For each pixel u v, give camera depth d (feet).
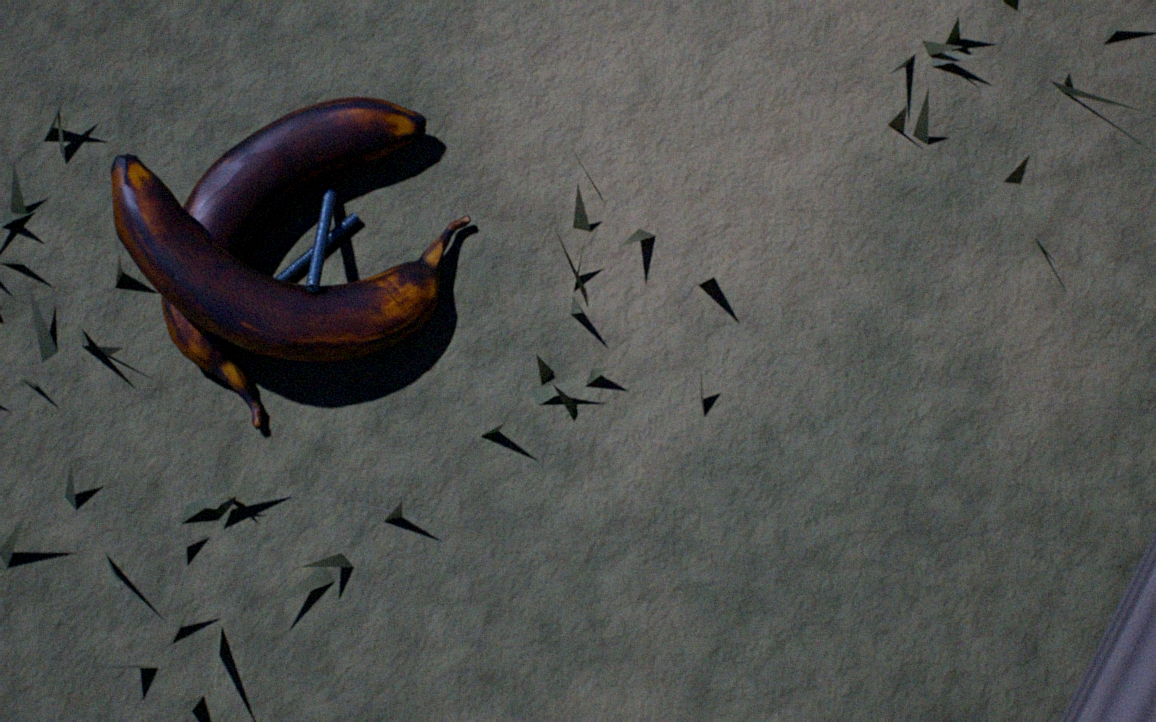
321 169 2.717
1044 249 2.731
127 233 2.524
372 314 2.603
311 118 2.699
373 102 2.723
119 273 2.716
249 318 2.541
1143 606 2.152
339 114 2.705
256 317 2.544
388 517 2.609
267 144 2.682
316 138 2.696
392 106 2.731
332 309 2.585
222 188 2.658
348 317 2.589
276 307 2.555
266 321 2.547
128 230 2.522
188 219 2.560
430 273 2.681
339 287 2.623
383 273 2.663
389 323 2.614
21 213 2.764
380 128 2.717
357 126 2.706
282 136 2.687
